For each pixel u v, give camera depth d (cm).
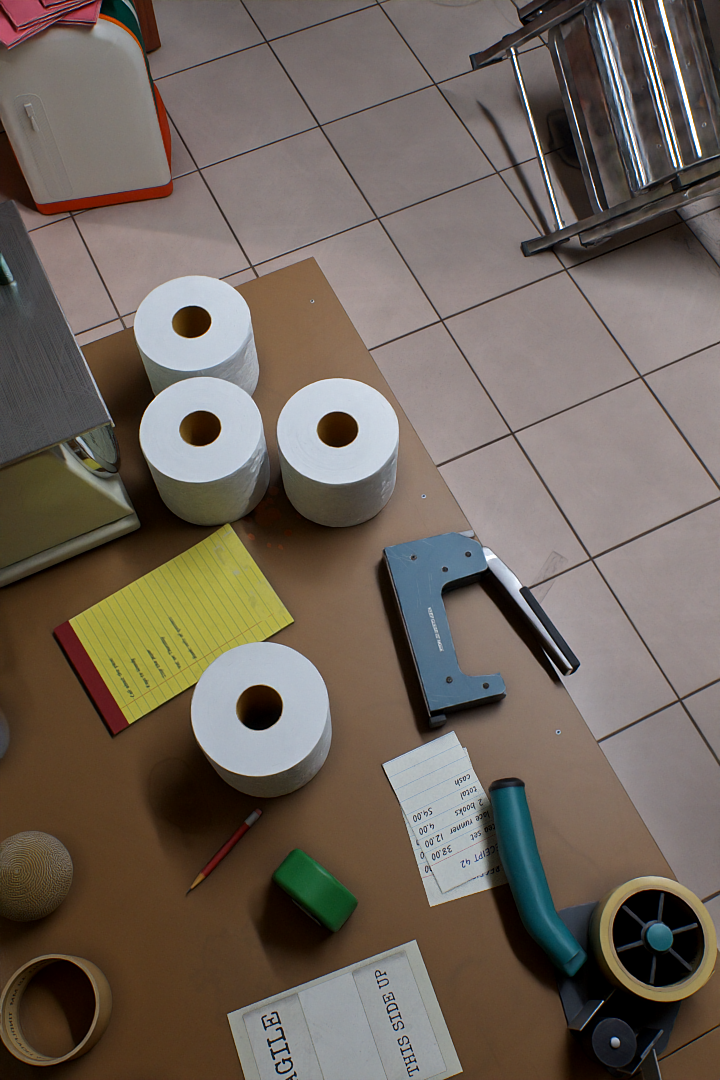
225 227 231.8
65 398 85.2
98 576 104.7
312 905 85.7
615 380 215.5
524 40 216.7
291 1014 88.1
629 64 204.2
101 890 92.3
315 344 116.3
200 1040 87.4
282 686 89.7
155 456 99.0
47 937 90.7
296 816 95.0
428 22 258.6
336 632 102.3
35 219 232.5
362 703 99.4
